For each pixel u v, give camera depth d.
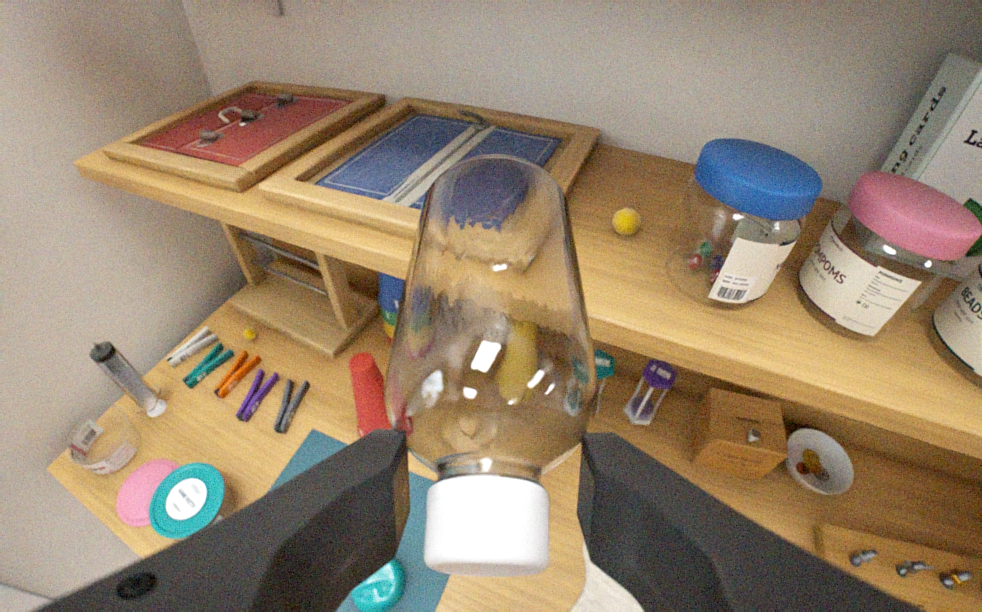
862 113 0.330
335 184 0.365
